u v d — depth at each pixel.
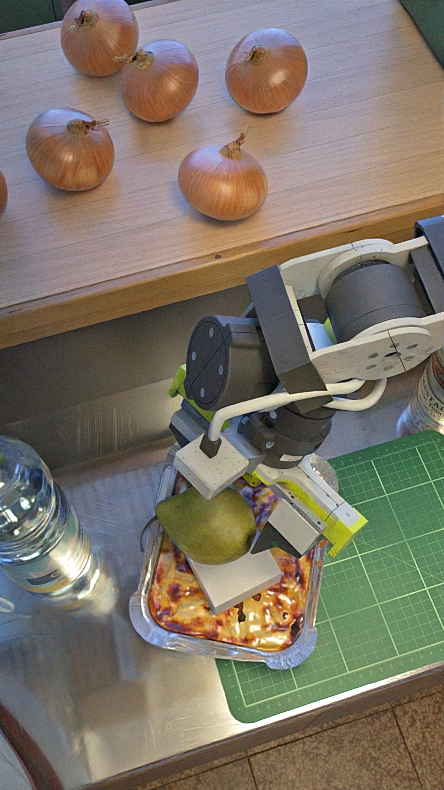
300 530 0.575
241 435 0.559
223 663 0.725
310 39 0.803
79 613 0.752
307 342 0.480
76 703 0.715
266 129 0.748
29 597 0.760
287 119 0.753
